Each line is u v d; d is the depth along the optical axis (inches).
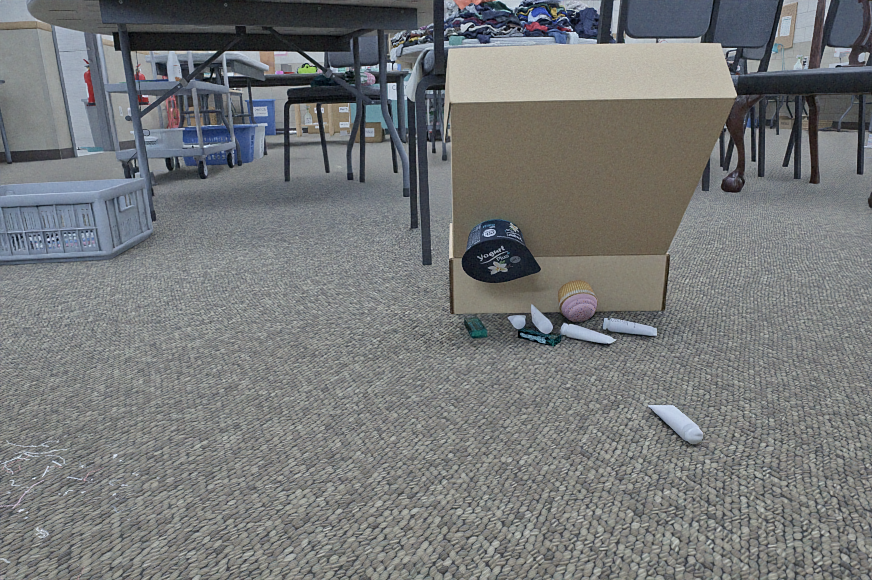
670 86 27.59
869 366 29.15
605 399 26.77
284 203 88.59
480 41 134.67
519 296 38.04
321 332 35.94
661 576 16.50
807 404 25.68
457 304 38.32
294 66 404.82
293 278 47.92
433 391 28.01
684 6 81.34
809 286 42.26
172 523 19.22
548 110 27.93
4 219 53.96
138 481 21.51
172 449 23.59
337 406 26.81
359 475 21.64
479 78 28.24
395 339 34.53
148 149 125.82
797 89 78.07
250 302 42.06
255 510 19.81
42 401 27.84
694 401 26.31
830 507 19.01
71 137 224.60
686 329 34.80
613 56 28.57
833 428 23.69
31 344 35.11
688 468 21.45
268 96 408.89
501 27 134.43
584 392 27.49
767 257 50.56
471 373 29.82
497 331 35.34
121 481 21.52
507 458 22.46
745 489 20.13
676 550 17.46
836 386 27.21
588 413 25.59
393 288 44.48
